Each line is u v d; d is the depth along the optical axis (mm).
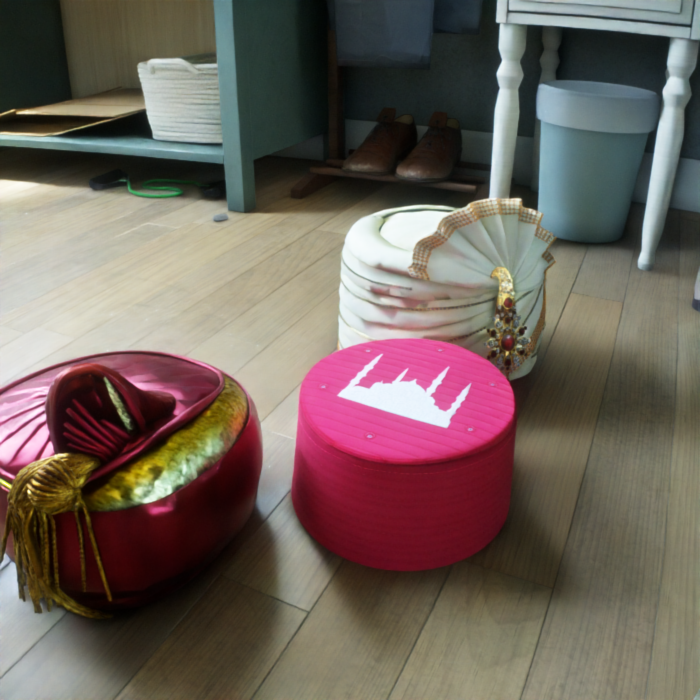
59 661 441
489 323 680
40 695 416
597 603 485
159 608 488
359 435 508
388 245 711
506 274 677
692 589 491
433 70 1541
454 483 494
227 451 484
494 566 524
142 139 1485
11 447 456
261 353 837
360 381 569
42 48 1887
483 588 504
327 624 476
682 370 792
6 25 1749
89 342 866
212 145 1399
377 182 1564
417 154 1357
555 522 566
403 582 511
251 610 488
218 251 1160
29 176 1705
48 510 402
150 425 461
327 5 1306
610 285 1025
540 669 436
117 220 1332
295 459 579
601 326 898
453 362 592
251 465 517
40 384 520
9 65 1798
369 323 719
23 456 448
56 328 904
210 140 1389
